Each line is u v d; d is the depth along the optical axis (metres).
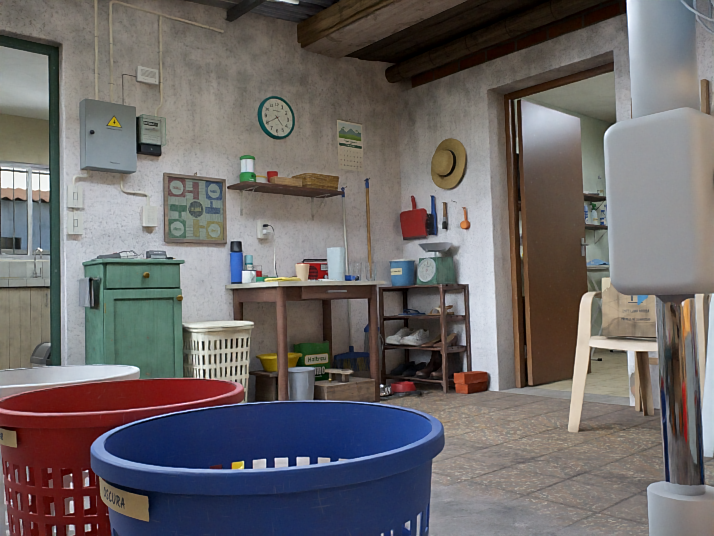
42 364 3.788
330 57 4.685
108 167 3.495
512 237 4.535
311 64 4.567
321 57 4.630
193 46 3.972
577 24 4.147
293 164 4.419
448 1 3.841
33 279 5.863
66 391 1.287
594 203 7.018
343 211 4.655
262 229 4.180
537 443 2.853
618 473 2.355
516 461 2.561
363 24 4.132
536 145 4.709
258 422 1.003
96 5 3.579
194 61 3.971
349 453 0.981
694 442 0.427
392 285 4.827
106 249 3.560
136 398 1.355
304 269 3.797
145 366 3.389
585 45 3.930
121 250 3.614
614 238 0.438
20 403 1.187
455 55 4.534
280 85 4.383
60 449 0.975
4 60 4.953
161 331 3.456
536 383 4.544
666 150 0.413
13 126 6.378
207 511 0.625
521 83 4.364
